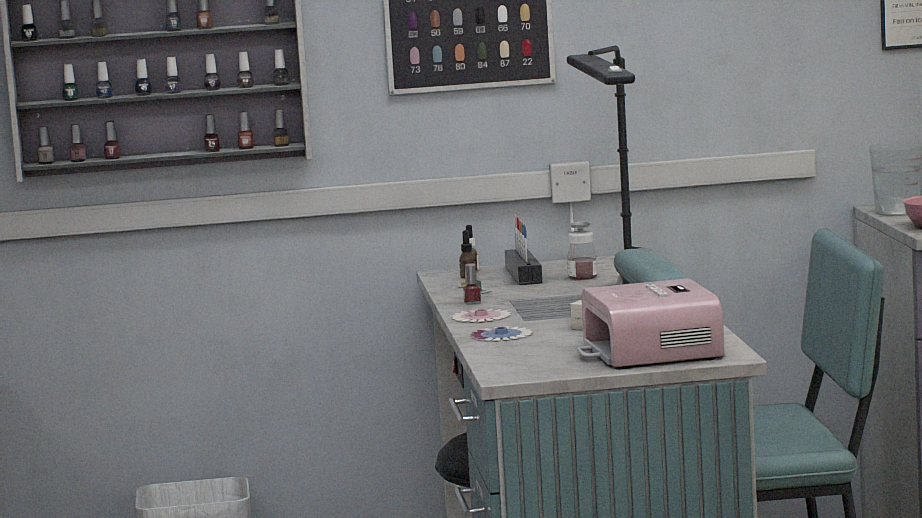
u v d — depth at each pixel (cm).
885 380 493.8
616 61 484.4
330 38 488.4
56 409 495.2
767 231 507.4
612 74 426.1
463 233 483.9
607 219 502.5
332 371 501.1
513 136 496.8
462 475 456.1
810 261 475.2
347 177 494.0
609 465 395.1
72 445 497.0
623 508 395.9
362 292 498.8
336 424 503.3
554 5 492.9
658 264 448.5
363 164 493.9
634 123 499.5
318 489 505.3
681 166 500.1
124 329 493.9
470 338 427.0
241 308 496.2
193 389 498.1
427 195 494.5
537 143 497.7
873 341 439.8
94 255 490.4
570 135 498.3
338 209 492.7
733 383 394.7
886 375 492.8
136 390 496.6
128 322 493.8
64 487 498.4
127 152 486.7
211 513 480.2
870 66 503.7
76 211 486.0
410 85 490.9
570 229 501.9
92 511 500.1
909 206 473.9
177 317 494.9
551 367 399.9
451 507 504.0
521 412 390.7
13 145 484.3
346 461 505.0
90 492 499.3
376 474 506.3
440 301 462.8
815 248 471.8
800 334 512.5
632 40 496.3
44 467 497.1
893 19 501.7
